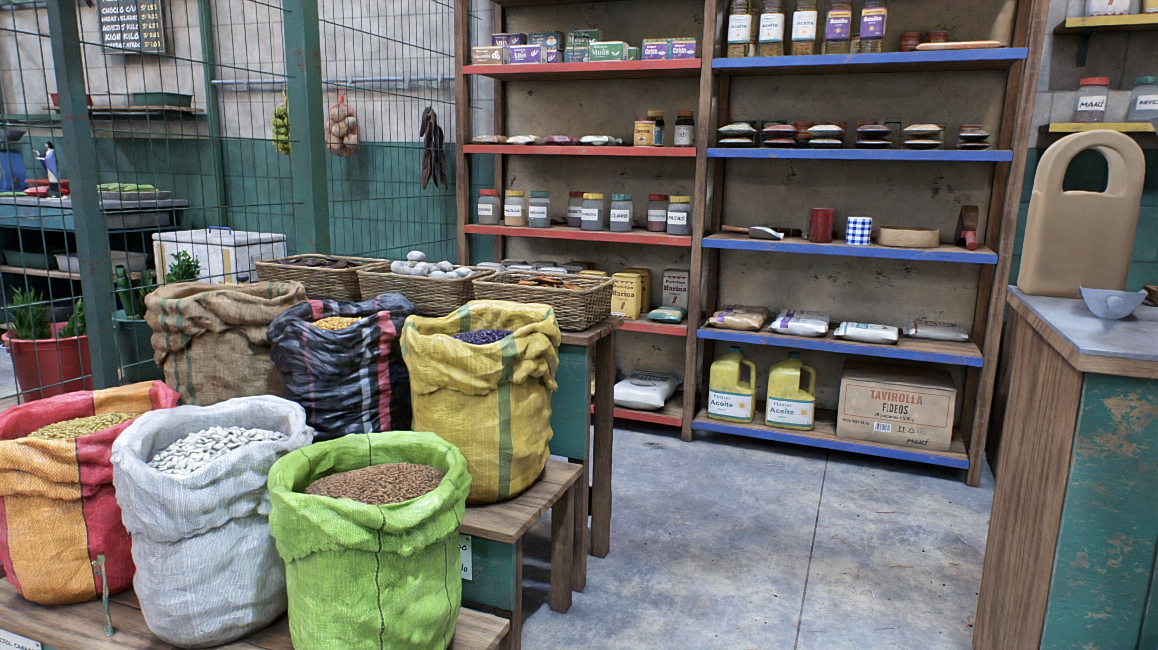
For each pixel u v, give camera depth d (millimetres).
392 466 1366
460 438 1527
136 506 1268
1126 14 2504
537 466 1669
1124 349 1072
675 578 2037
